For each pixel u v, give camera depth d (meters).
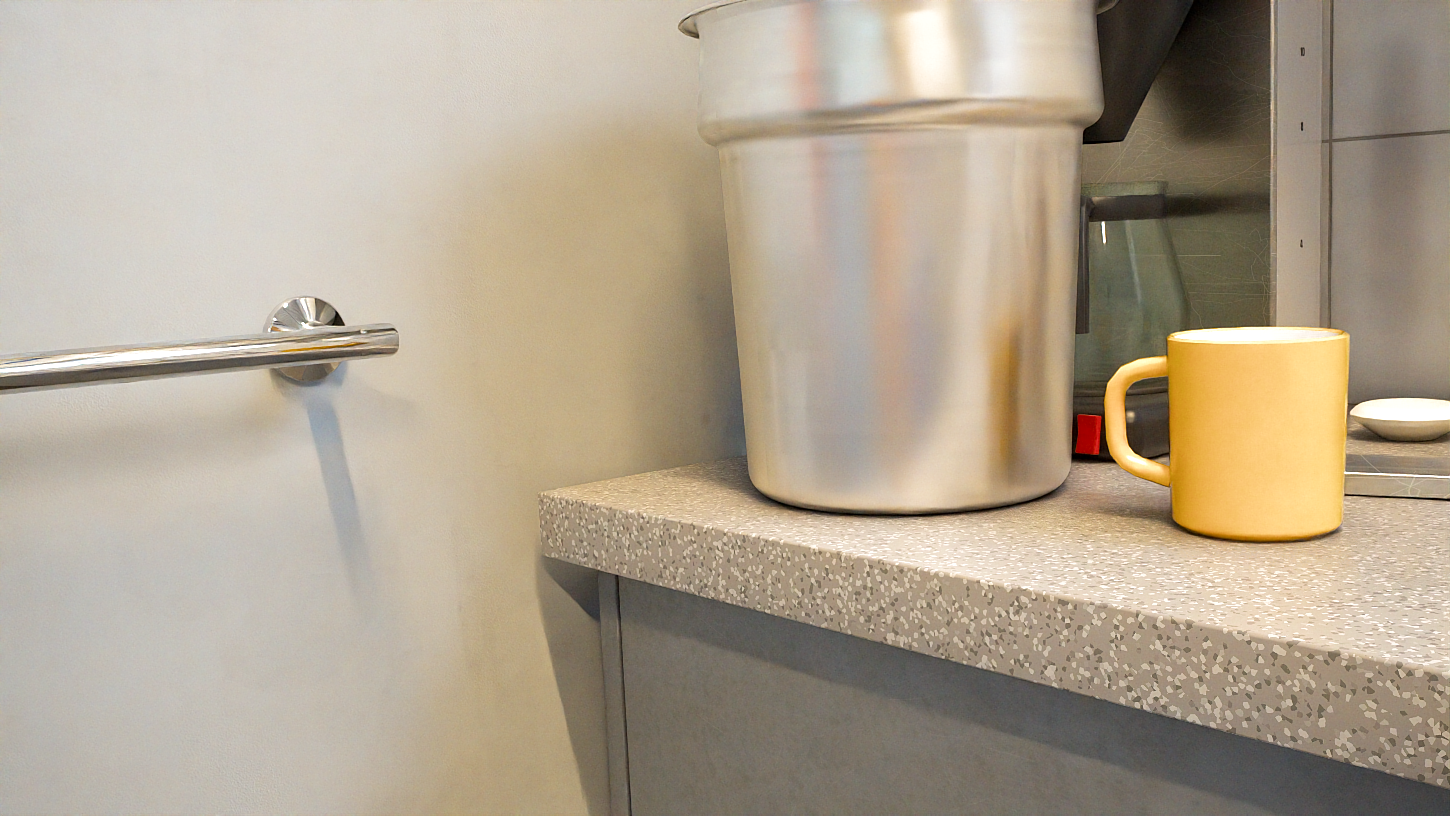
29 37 0.681
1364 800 0.529
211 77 0.739
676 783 0.859
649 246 0.933
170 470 0.739
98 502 0.717
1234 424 0.643
